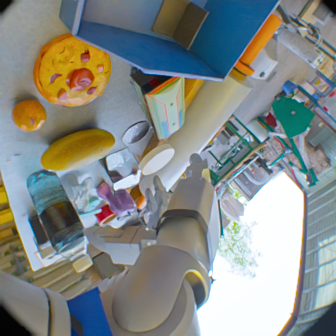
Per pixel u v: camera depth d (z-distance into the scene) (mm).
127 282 109
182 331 84
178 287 103
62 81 229
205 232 140
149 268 113
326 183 13332
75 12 153
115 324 90
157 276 107
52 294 86
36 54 204
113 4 210
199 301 135
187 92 424
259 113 5215
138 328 84
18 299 66
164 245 130
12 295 65
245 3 248
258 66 1907
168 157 462
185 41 285
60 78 224
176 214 145
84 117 333
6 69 193
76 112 313
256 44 355
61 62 211
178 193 172
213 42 297
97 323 85
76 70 228
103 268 6517
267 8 231
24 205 411
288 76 4169
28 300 70
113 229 185
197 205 154
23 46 187
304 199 13681
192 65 269
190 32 275
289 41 1663
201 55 318
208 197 168
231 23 270
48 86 225
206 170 212
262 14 238
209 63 312
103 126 383
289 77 4292
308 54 1584
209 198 169
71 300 99
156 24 265
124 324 87
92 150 331
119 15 226
